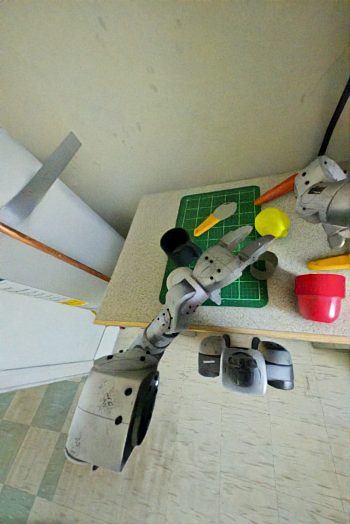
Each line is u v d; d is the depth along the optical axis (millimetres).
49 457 1103
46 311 902
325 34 346
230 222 477
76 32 368
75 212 537
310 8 322
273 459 874
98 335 1212
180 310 250
